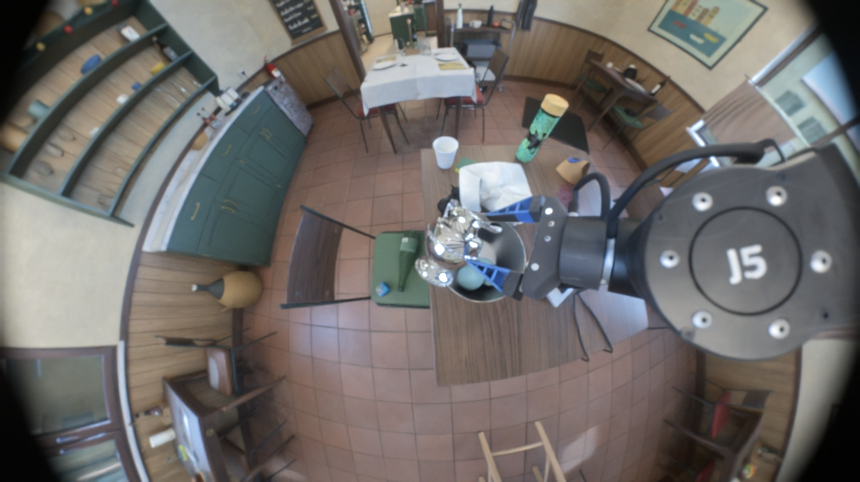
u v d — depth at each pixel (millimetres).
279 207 1435
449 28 1322
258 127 1042
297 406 809
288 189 1554
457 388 848
